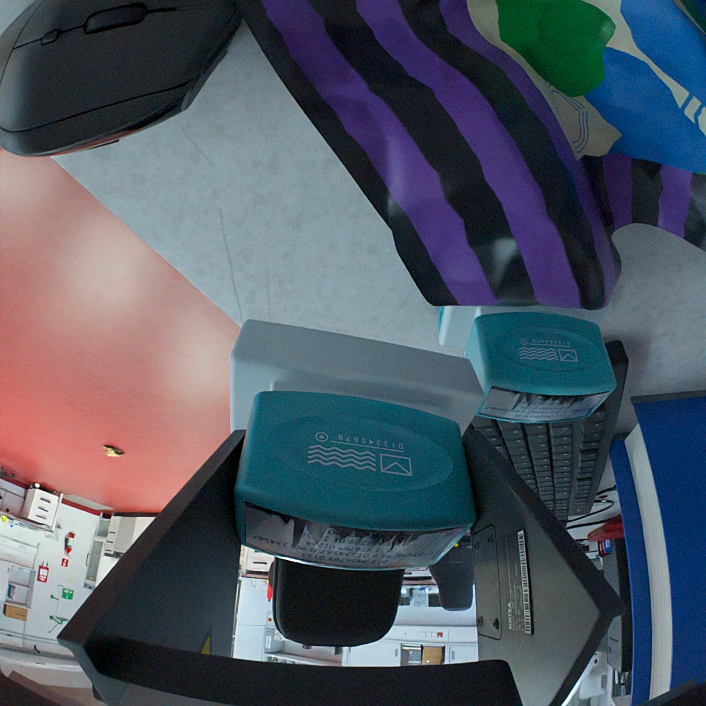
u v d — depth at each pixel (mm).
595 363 138
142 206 142
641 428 238
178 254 169
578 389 134
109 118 68
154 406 2305
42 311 1472
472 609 3609
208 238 160
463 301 111
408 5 66
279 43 70
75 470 4030
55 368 1935
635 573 246
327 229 155
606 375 135
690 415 226
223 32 65
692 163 72
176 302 1445
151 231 155
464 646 3309
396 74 75
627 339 196
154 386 2073
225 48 73
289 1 61
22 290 1333
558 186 80
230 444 98
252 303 200
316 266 175
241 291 192
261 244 164
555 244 87
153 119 76
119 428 2687
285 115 109
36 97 54
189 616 63
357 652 3773
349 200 141
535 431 266
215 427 2529
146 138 113
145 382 2037
